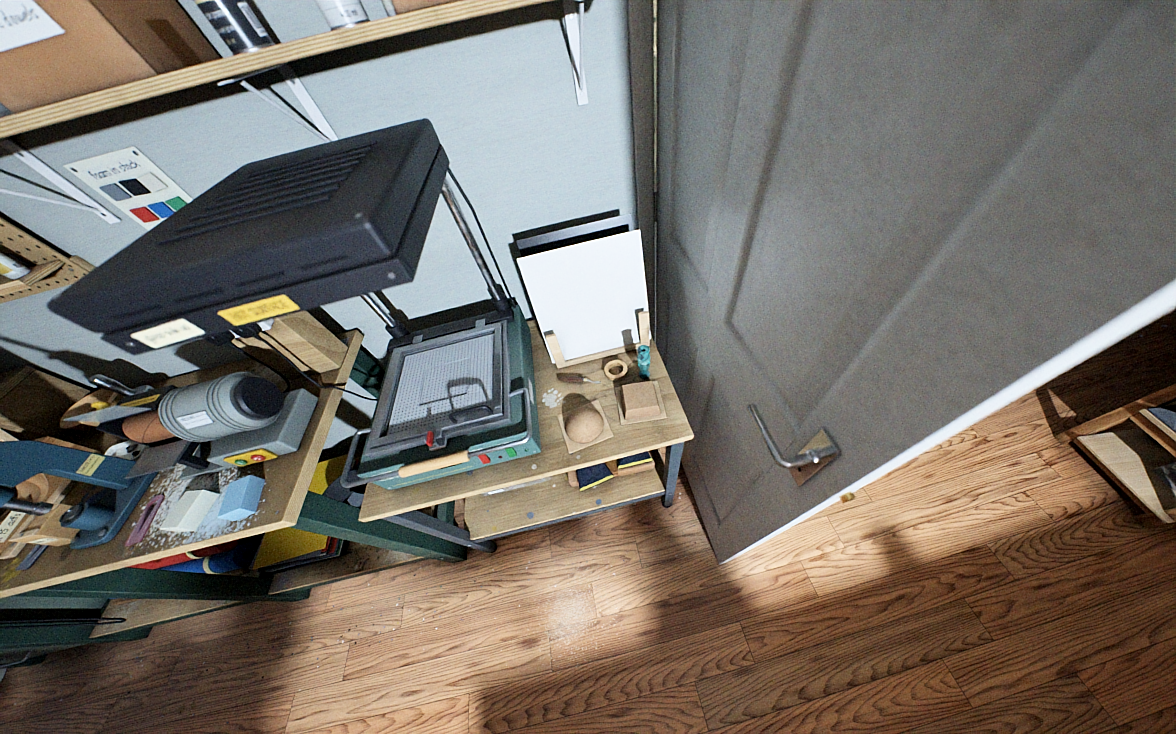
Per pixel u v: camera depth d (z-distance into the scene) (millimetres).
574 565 1339
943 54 217
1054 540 1163
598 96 712
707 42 488
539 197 858
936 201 248
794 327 464
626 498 1228
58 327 826
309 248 340
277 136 641
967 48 203
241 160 657
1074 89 165
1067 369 1567
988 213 213
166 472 773
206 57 504
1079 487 1254
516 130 729
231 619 1365
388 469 721
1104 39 156
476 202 833
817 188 358
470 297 1056
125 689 1248
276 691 1191
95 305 332
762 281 515
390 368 873
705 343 834
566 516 1229
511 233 919
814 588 1184
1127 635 985
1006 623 1047
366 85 615
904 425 320
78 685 1275
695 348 948
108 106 416
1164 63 136
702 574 1261
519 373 834
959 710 946
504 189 823
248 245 334
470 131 712
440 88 643
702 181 629
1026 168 189
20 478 596
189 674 1256
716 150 548
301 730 1113
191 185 668
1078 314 183
